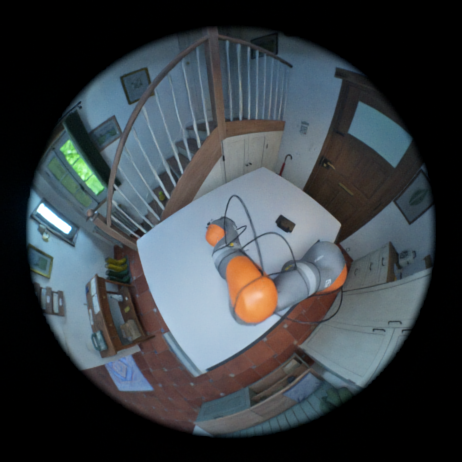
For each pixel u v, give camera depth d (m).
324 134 0.792
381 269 0.533
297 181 1.644
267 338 0.977
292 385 0.337
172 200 1.085
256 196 1.115
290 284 0.291
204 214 1.027
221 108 0.630
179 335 0.527
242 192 1.153
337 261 0.319
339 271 0.299
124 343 0.615
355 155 0.626
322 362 0.374
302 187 1.627
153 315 1.128
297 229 0.899
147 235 0.947
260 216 0.985
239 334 0.539
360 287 0.727
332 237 0.832
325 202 1.390
